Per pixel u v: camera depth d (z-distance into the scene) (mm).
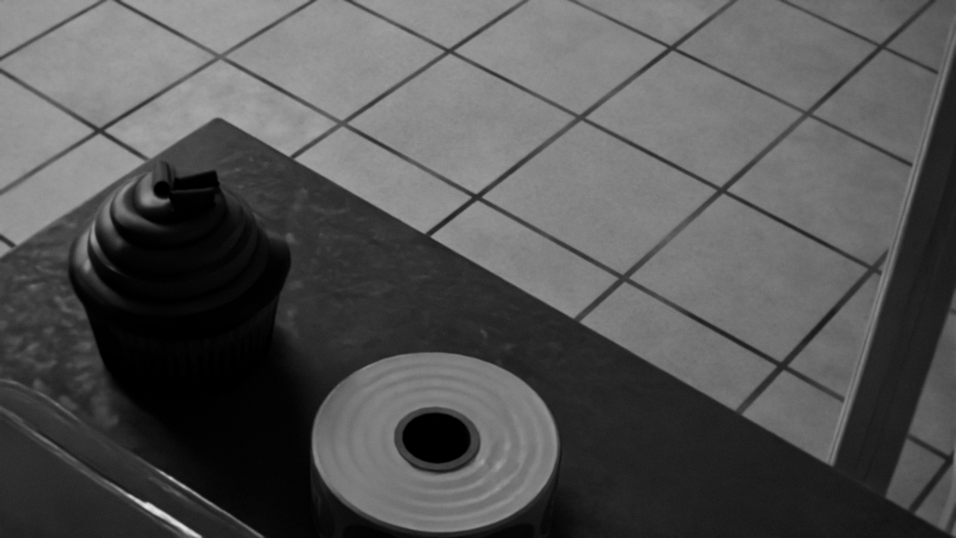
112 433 508
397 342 544
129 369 513
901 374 1026
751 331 1878
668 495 503
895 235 993
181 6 2277
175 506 490
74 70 2160
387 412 483
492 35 2266
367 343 543
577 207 2016
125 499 490
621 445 517
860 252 1987
